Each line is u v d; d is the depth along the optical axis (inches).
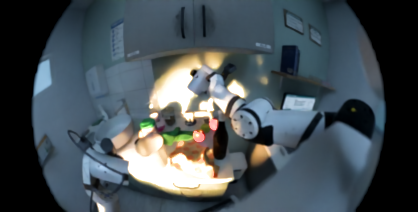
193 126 32.07
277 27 20.83
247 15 11.86
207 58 27.57
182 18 11.29
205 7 11.27
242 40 14.59
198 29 13.58
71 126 16.20
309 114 5.57
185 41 14.61
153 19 11.57
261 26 12.79
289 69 23.21
